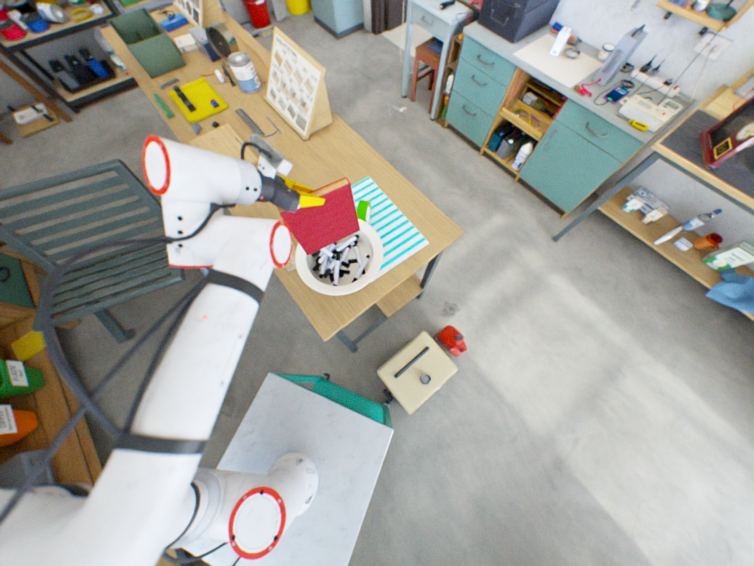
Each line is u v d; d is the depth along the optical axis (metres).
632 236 1.998
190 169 0.367
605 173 1.619
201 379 0.284
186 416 0.266
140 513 0.225
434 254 0.980
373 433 0.755
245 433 0.754
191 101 1.297
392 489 1.398
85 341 1.691
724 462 1.450
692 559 1.298
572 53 1.602
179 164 0.355
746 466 1.444
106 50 2.512
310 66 1.054
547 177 1.925
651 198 1.808
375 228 1.018
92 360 1.646
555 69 1.563
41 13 2.080
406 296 1.598
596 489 1.401
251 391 1.579
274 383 0.805
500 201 2.121
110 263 1.451
